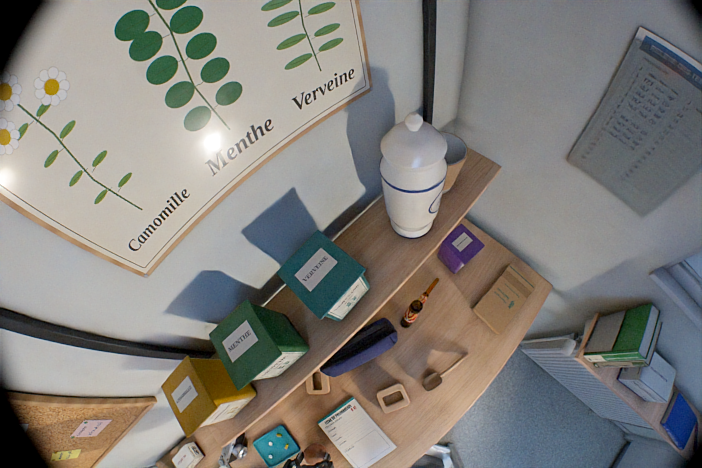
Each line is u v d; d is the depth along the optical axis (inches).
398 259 17.82
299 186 13.80
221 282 13.34
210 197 9.34
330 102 11.03
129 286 8.21
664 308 13.27
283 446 21.47
